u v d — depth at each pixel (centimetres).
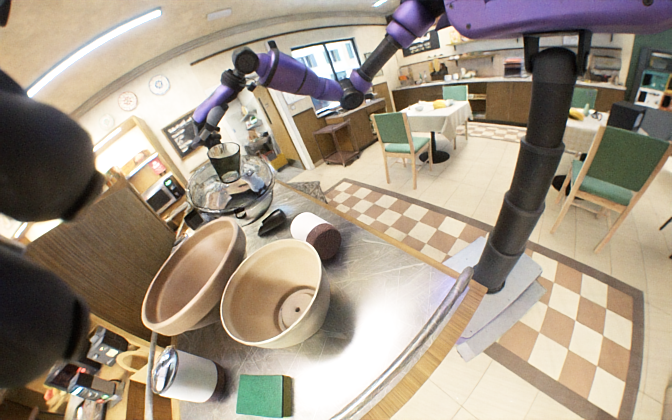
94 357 32.1
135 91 139.2
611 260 55.3
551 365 47.1
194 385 16.5
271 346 17.0
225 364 24.0
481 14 21.1
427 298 23.0
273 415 15.1
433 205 170.9
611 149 39.5
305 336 18.8
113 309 21.7
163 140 188.4
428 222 157.6
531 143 32.1
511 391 50.0
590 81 95.3
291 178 366.6
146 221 51.6
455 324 18.9
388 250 32.1
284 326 26.6
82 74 68.5
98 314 17.9
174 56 149.4
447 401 60.9
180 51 150.5
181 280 35.9
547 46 131.7
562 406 31.4
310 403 17.1
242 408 16.2
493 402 50.7
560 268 76.2
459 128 293.9
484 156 200.5
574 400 29.6
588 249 70.4
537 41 19.8
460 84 302.5
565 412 28.8
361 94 66.4
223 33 169.1
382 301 25.3
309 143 332.9
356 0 207.4
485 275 69.0
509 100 212.2
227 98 46.1
